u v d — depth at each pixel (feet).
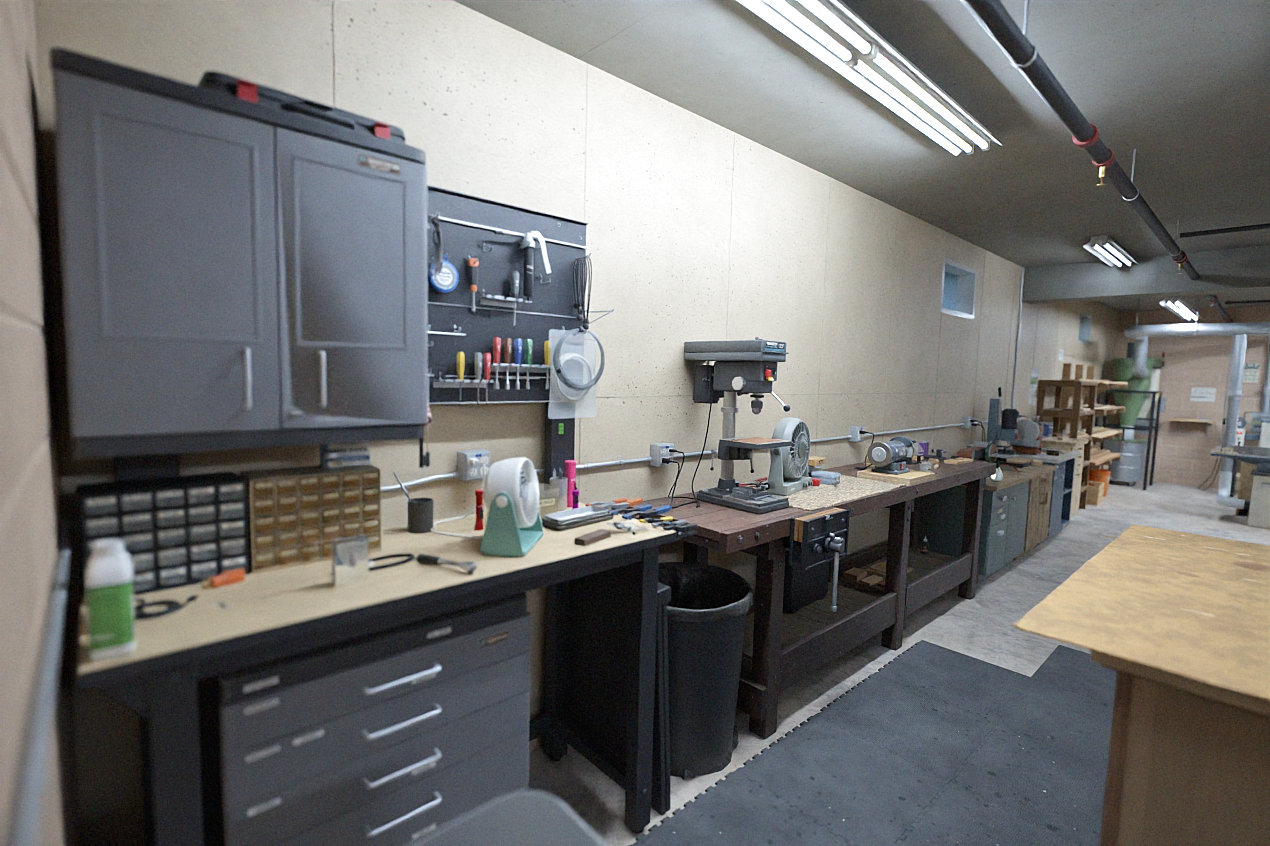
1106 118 8.936
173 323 4.138
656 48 7.348
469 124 6.738
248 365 4.349
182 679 3.684
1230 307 29.707
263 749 4.021
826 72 7.814
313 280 4.707
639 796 6.605
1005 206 13.589
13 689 1.909
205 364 4.280
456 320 6.546
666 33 7.016
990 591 14.679
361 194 4.896
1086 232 15.727
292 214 4.573
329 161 4.711
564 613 7.714
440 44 6.444
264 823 4.062
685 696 7.452
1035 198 12.933
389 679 4.572
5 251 2.218
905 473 11.498
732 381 8.699
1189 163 10.648
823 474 10.652
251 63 5.318
